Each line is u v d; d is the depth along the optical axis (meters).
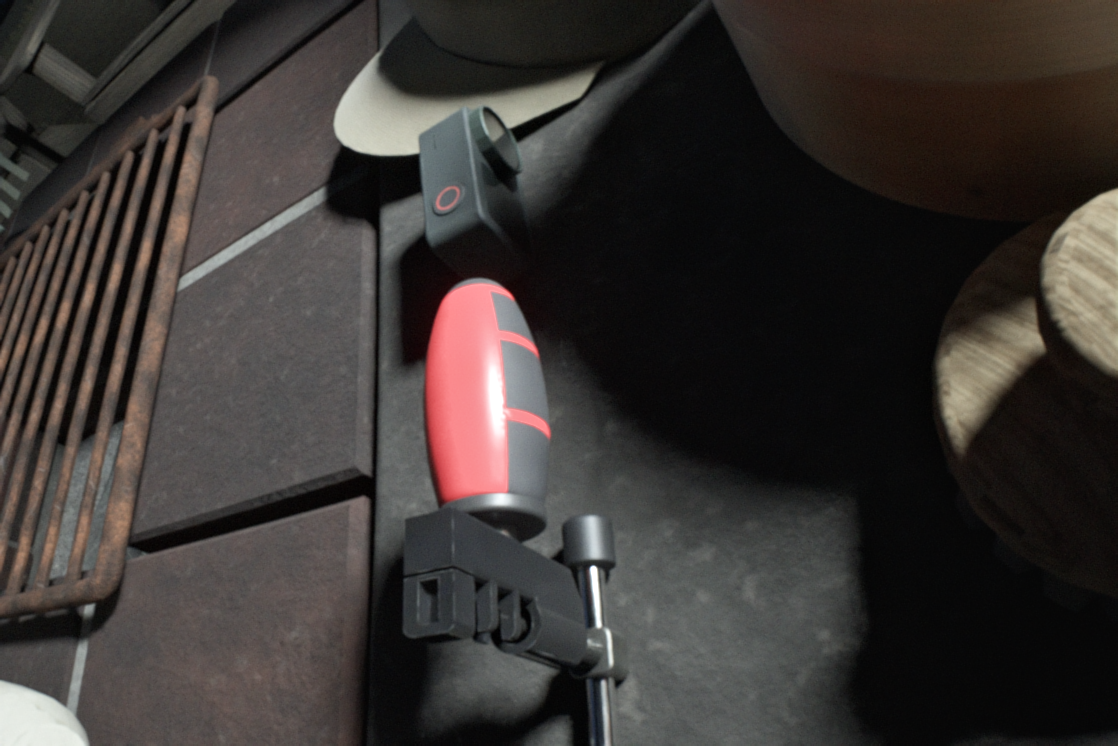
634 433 0.238
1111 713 0.113
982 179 0.164
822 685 0.164
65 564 1.118
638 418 0.239
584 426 0.253
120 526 0.416
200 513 0.402
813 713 0.162
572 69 0.320
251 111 0.597
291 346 0.409
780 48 0.186
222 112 0.642
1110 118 0.126
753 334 0.220
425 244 0.359
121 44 3.334
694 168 0.262
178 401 0.471
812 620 0.173
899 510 0.167
